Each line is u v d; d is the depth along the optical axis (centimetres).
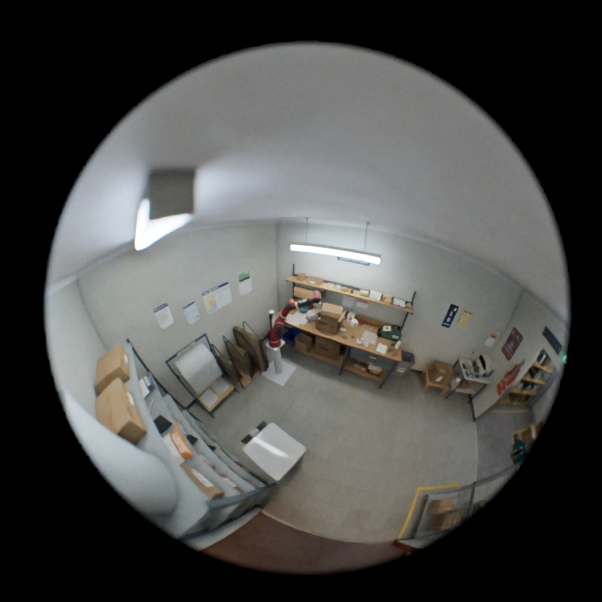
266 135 11.2
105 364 30.2
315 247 198.6
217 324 218.0
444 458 86.9
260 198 56.8
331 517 56.1
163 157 7.0
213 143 9.8
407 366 236.8
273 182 35.0
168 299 133.4
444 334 204.3
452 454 84.8
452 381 194.9
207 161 14.4
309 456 142.4
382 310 253.3
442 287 180.5
